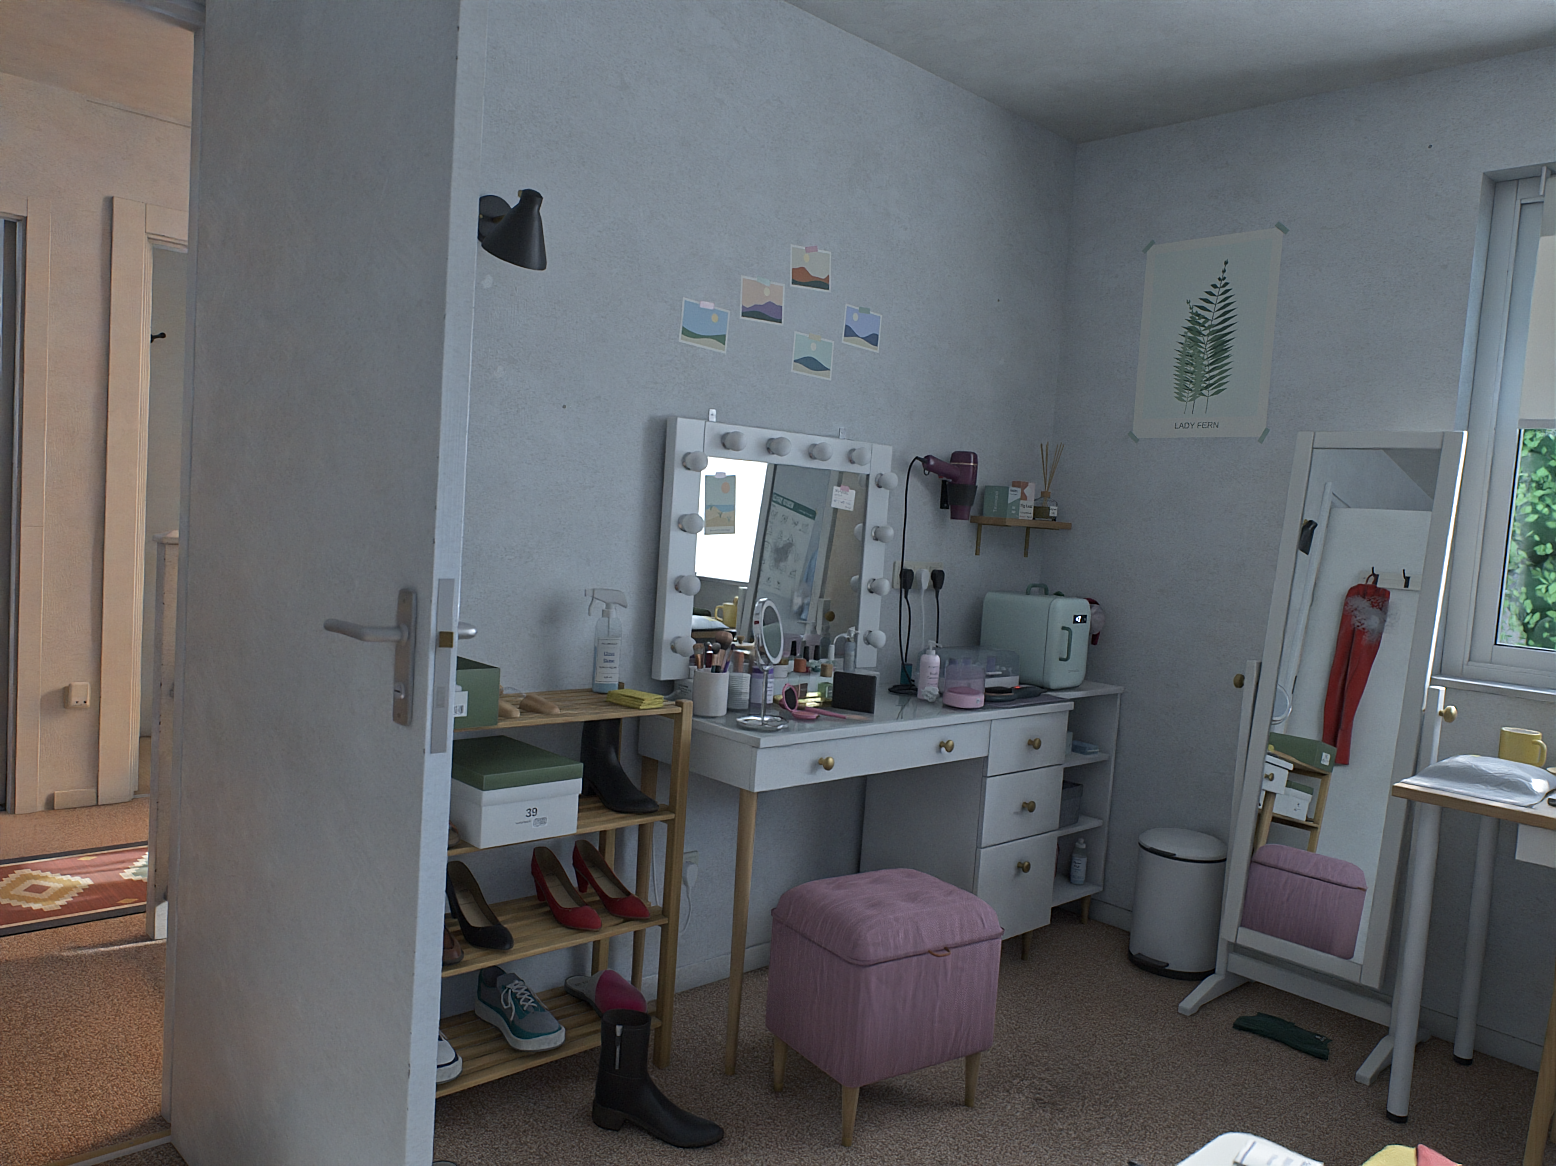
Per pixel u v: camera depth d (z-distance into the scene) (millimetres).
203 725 1980
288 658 1718
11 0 3180
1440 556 2789
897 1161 2228
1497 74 2883
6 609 4036
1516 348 2955
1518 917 2852
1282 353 3272
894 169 3177
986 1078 2587
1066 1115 2448
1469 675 3019
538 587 2539
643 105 2598
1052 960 3323
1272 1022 2944
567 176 2484
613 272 2589
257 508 1803
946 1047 2358
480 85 1384
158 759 2985
